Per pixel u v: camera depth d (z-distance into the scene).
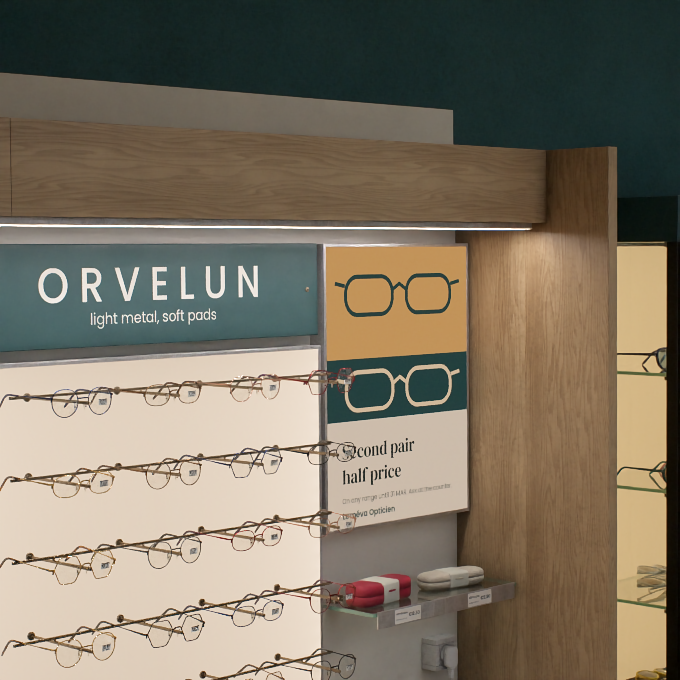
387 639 3.611
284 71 3.372
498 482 3.672
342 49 3.485
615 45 4.150
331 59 3.463
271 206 2.998
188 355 3.133
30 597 2.900
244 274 3.233
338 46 3.477
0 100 2.905
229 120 3.273
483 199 3.406
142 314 3.061
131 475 3.047
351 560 3.527
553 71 3.980
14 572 2.876
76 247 2.955
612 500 3.480
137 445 3.055
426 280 3.606
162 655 3.110
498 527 3.677
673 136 4.336
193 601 3.159
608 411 3.462
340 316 3.426
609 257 3.449
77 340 2.961
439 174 3.310
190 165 2.864
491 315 3.667
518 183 3.483
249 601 3.258
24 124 2.627
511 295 3.626
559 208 3.528
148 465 2.983
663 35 4.292
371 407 3.497
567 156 3.508
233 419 3.216
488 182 3.416
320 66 3.442
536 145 3.943
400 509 3.568
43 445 2.910
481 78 3.797
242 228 3.287
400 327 3.552
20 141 2.622
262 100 3.332
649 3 4.245
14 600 2.877
